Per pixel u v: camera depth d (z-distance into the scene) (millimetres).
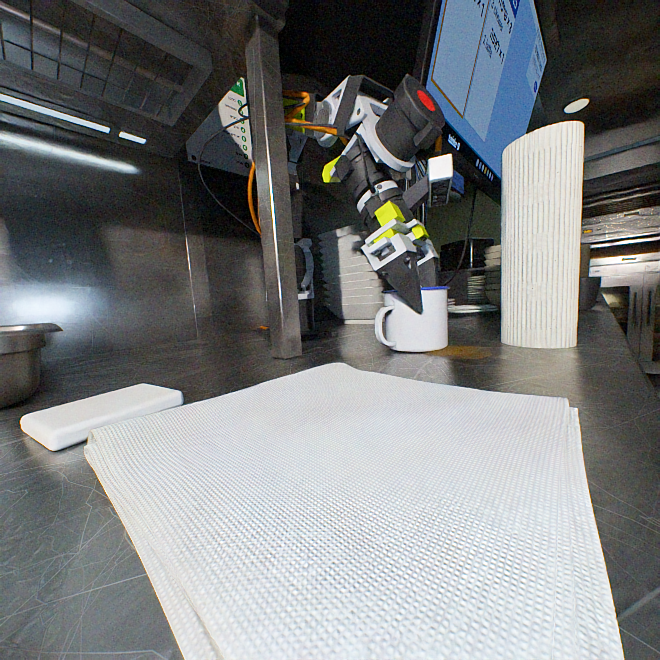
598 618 58
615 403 166
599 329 424
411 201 349
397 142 308
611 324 465
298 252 544
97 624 66
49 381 316
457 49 479
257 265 757
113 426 135
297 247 553
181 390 249
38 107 410
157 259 584
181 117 466
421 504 88
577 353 289
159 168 582
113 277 532
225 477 107
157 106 429
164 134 508
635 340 2430
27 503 110
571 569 65
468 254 1263
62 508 106
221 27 320
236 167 700
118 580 76
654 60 1391
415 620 56
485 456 110
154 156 574
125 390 218
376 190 335
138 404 184
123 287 543
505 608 57
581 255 1278
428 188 339
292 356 356
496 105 653
